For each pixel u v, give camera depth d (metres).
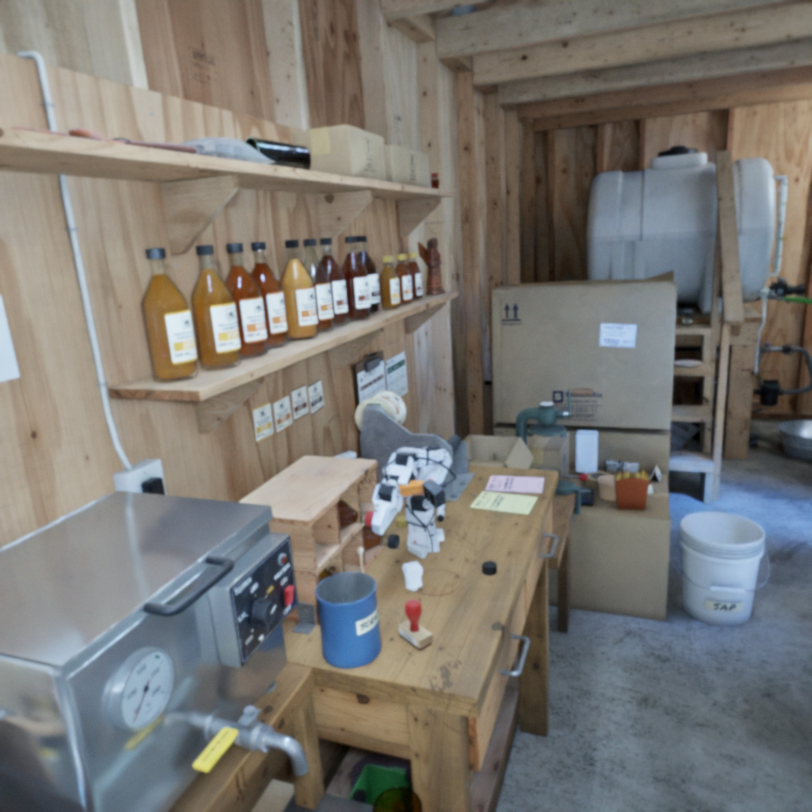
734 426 4.170
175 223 1.191
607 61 3.032
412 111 2.708
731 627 2.511
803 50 3.260
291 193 1.619
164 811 0.751
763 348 4.382
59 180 0.977
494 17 2.586
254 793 0.942
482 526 1.506
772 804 1.751
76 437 1.025
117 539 0.863
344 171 1.544
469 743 1.029
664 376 2.813
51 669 0.614
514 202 4.545
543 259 5.361
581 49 3.055
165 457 1.220
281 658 0.991
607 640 2.483
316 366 1.773
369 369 2.046
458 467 1.814
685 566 2.583
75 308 1.015
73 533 0.891
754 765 1.878
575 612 2.675
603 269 4.249
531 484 1.727
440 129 2.792
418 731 1.013
